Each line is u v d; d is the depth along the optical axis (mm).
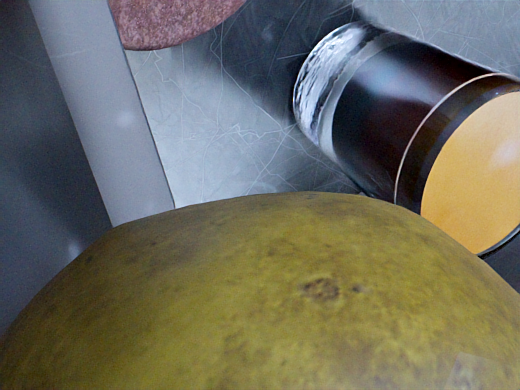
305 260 123
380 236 128
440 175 351
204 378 116
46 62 256
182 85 362
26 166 299
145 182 281
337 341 117
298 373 115
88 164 271
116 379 119
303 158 403
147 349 119
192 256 125
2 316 299
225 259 123
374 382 116
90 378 120
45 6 249
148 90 356
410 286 123
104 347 121
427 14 411
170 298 121
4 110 288
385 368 117
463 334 123
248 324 118
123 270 129
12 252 307
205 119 372
